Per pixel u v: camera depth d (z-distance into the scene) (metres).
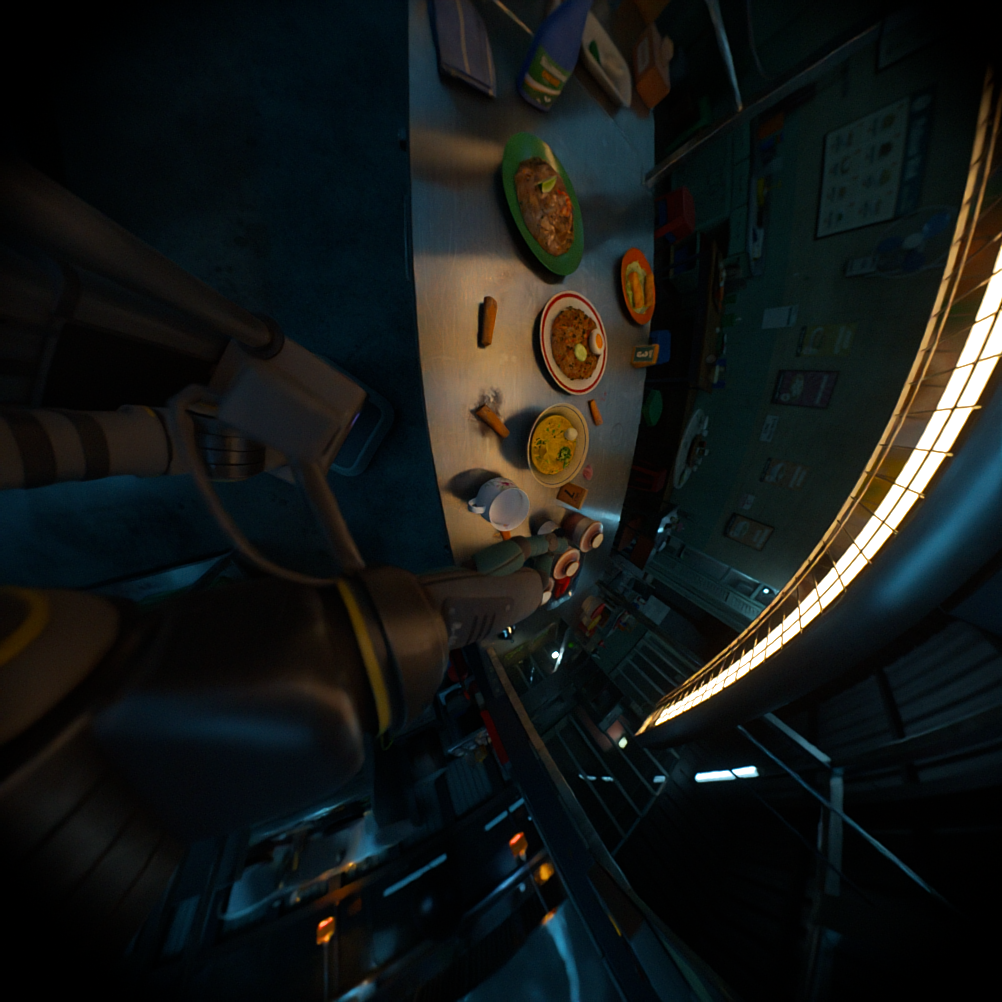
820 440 1.096
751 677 0.151
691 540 2.493
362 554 1.104
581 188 0.246
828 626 0.095
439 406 0.308
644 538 1.804
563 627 0.885
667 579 2.643
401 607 0.053
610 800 2.091
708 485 2.173
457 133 0.134
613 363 0.480
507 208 0.218
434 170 0.151
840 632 0.086
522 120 0.149
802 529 1.322
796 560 1.382
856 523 0.115
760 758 1.237
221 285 0.357
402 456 1.055
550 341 0.350
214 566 0.506
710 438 2.033
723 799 1.053
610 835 1.907
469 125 0.132
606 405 0.523
